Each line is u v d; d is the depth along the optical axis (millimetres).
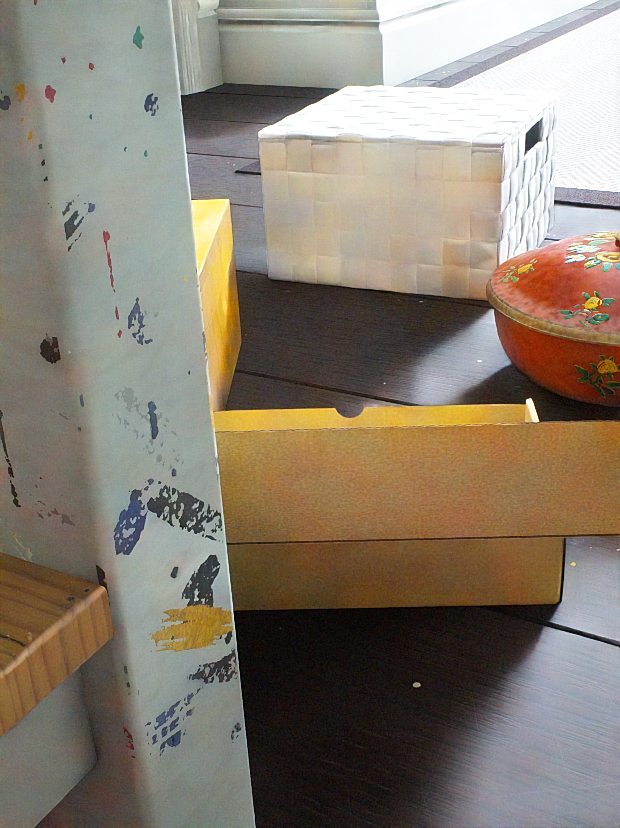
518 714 522
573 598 601
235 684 360
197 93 2058
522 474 418
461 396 835
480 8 2303
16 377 273
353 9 1963
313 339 951
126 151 262
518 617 591
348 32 1969
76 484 278
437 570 588
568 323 760
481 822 464
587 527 435
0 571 299
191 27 2013
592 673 545
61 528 289
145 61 262
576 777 484
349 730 518
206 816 360
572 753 497
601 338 747
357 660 564
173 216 284
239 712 367
